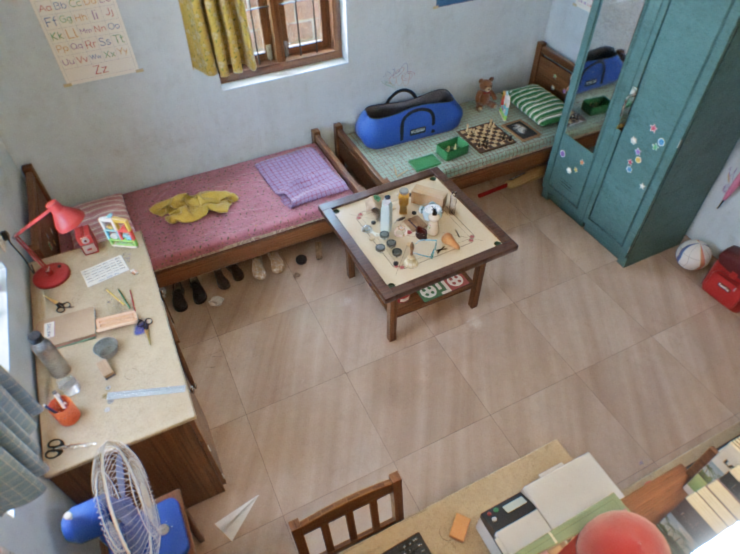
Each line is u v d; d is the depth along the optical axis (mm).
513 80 4584
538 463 1983
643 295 3539
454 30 3990
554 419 2927
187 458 2318
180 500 2140
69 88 3083
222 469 2739
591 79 3380
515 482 1935
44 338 2105
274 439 2850
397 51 3890
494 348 3250
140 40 3085
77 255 2738
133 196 3565
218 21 3189
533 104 4189
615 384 3077
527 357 3205
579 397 3019
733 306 3378
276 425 2906
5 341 2122
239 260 3408
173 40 3164
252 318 3413
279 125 3854
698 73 2746
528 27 4282
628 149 3305
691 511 1030
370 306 3479
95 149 3378
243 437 2858
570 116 3649
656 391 3045
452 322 3388
